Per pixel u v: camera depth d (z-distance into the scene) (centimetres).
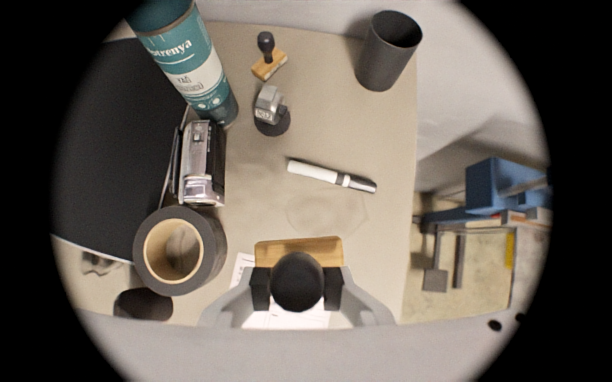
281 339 6.8
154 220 27.4
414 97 36.6
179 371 5.6
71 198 32.0
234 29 38.4
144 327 6.9
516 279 46.1
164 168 33.1
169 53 18.8
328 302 10.9
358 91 36.5
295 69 37.0
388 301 31.0
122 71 36.2
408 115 36.0
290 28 38.6
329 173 32.2
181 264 31.2
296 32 38.5
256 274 11.2
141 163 33.2
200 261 26.7
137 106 34.9
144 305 25.7
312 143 34.8
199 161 27.5
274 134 34.4
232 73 36.7
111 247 30.9
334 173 32.2
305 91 36.3
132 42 37.4
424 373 5.6
